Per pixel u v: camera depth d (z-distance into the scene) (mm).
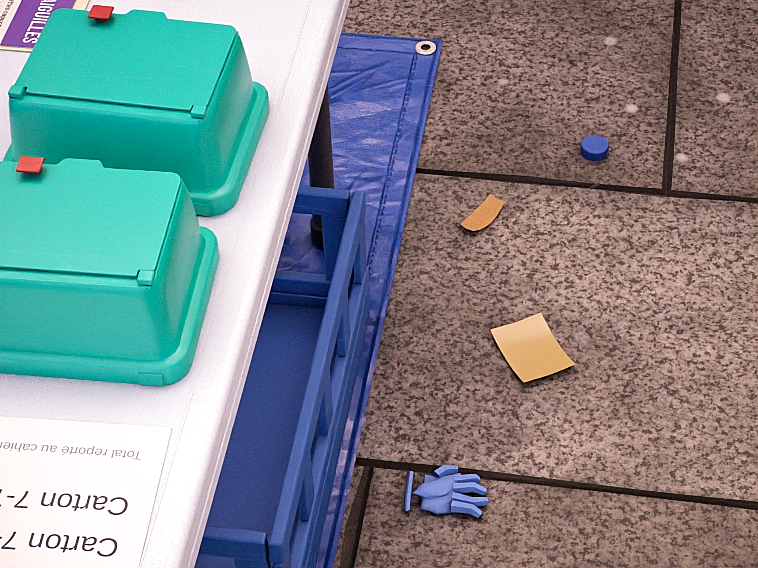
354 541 1517
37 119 1163
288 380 1624
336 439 1542
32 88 1163
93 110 1151
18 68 1300
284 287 1671
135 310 1044
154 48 1190
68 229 1068
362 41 1994
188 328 1089
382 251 1756
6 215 1078
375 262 1745
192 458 1037
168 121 1144
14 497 1020
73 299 1045
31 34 1324
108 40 1197
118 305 1044
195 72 1170
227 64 1181
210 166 1165
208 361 1091
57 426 1056
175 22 1209
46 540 998
